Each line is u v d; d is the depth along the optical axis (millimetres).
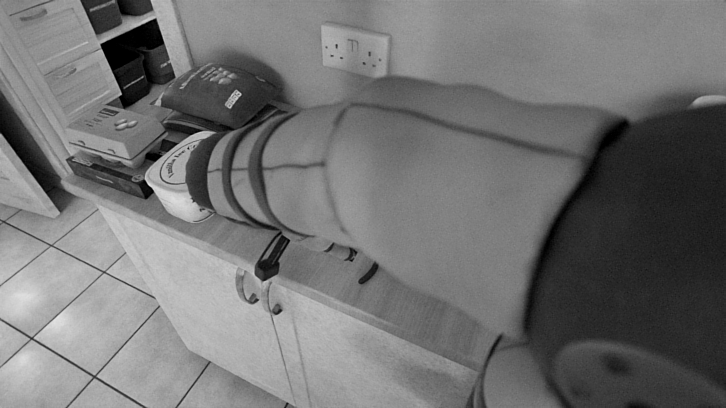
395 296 632
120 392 1385
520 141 114
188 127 892
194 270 891
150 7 2503
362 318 622
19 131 1843
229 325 1037
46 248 1800
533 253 105
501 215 109
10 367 1433
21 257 1763
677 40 593
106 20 2277
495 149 116
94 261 1757
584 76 679
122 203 757
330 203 165
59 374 1420
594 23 623
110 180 764
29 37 1886
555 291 99
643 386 85
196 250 815
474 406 202
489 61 731
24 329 1533
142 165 771
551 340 102
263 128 235
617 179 94
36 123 1711
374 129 142
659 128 99
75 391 1382
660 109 662
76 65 2118
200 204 341
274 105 1001
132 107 2597
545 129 114
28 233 1859
